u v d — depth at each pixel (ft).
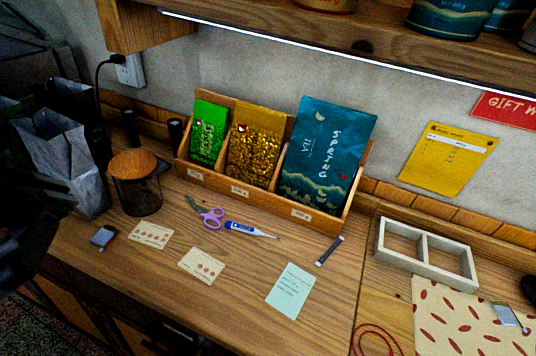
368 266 2.029
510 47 1.043
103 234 1.966
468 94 1.693
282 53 1.991
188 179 2.479
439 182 2.078
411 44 1.043
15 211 0.506
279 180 2.363
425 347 1.649
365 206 2.352
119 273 1.786
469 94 1.691
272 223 2.235
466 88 1.679
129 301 1.873
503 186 1.926
